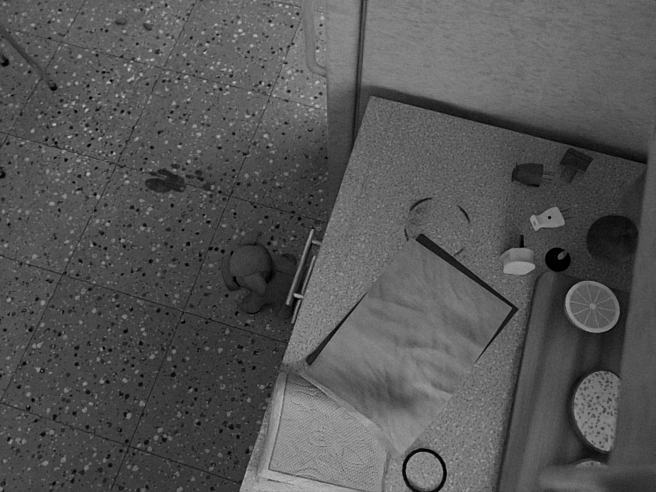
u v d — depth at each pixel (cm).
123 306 178.0
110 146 197.8
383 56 92.6
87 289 180.0
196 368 171.1
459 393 80.3
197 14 217.5
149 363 171.8
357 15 86.5
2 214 189.2
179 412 166.8
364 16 87.7
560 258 85.2
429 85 95.7
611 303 79.3
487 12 78.3
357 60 96.8
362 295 85.4
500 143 94.2
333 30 90.5
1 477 161.0
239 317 176.4
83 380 170.2
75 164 195.5
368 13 85.0
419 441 78.2
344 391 78.4
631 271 86.4
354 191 91.4
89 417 166.5
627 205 90.1
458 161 93.1
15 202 190.7
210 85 206.3
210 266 182.3
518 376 80.2
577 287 80.2
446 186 91.6
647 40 74.7
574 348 80.6
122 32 214.9
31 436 164.8
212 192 191.4
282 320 176.0
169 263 182.8
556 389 78.7
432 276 86.0
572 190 91.1
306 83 206.2
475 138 94.6
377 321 83.6
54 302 178.6
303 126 200.0
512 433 76.7
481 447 77.8
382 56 92.6
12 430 165.4
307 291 85.7
